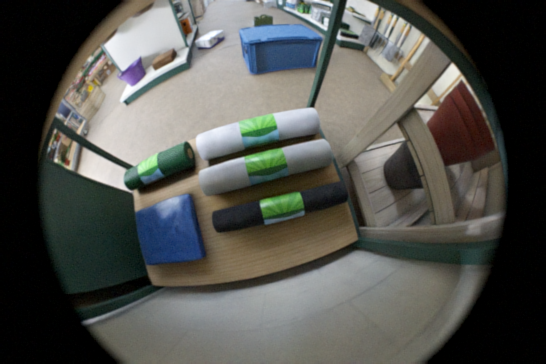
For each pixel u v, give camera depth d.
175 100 0.964
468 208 0.169
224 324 0.284
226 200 0.600
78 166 0.861
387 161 0.640
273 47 0.789
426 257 0.197
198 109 0.926
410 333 0.066
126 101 0.964
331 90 0.972
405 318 0.107
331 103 0.937
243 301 0.430
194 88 0.988
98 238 0.319
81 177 0.272
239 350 0.171
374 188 0.651
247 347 0.182
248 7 1.882
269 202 0.517
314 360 0.115
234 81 0.990
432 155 0.217
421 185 0.437
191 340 0.190
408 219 0.509
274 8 1.784
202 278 0.520
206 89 0.977
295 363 0.118
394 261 0.328
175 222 0.518
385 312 0.159
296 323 0.250
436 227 0.212
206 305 0.413
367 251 0.519
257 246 0.559
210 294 0.524
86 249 0.216
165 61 0.880
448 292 0.069
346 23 1.019
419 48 0.457
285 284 0.511
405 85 0.207
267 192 0.608
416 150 0.269
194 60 1.119
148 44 0.681
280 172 0.538
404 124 0.283
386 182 0.658
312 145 0.542
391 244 0.349
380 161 0.686
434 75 0.109
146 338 0.131
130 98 0.971
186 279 0.514
